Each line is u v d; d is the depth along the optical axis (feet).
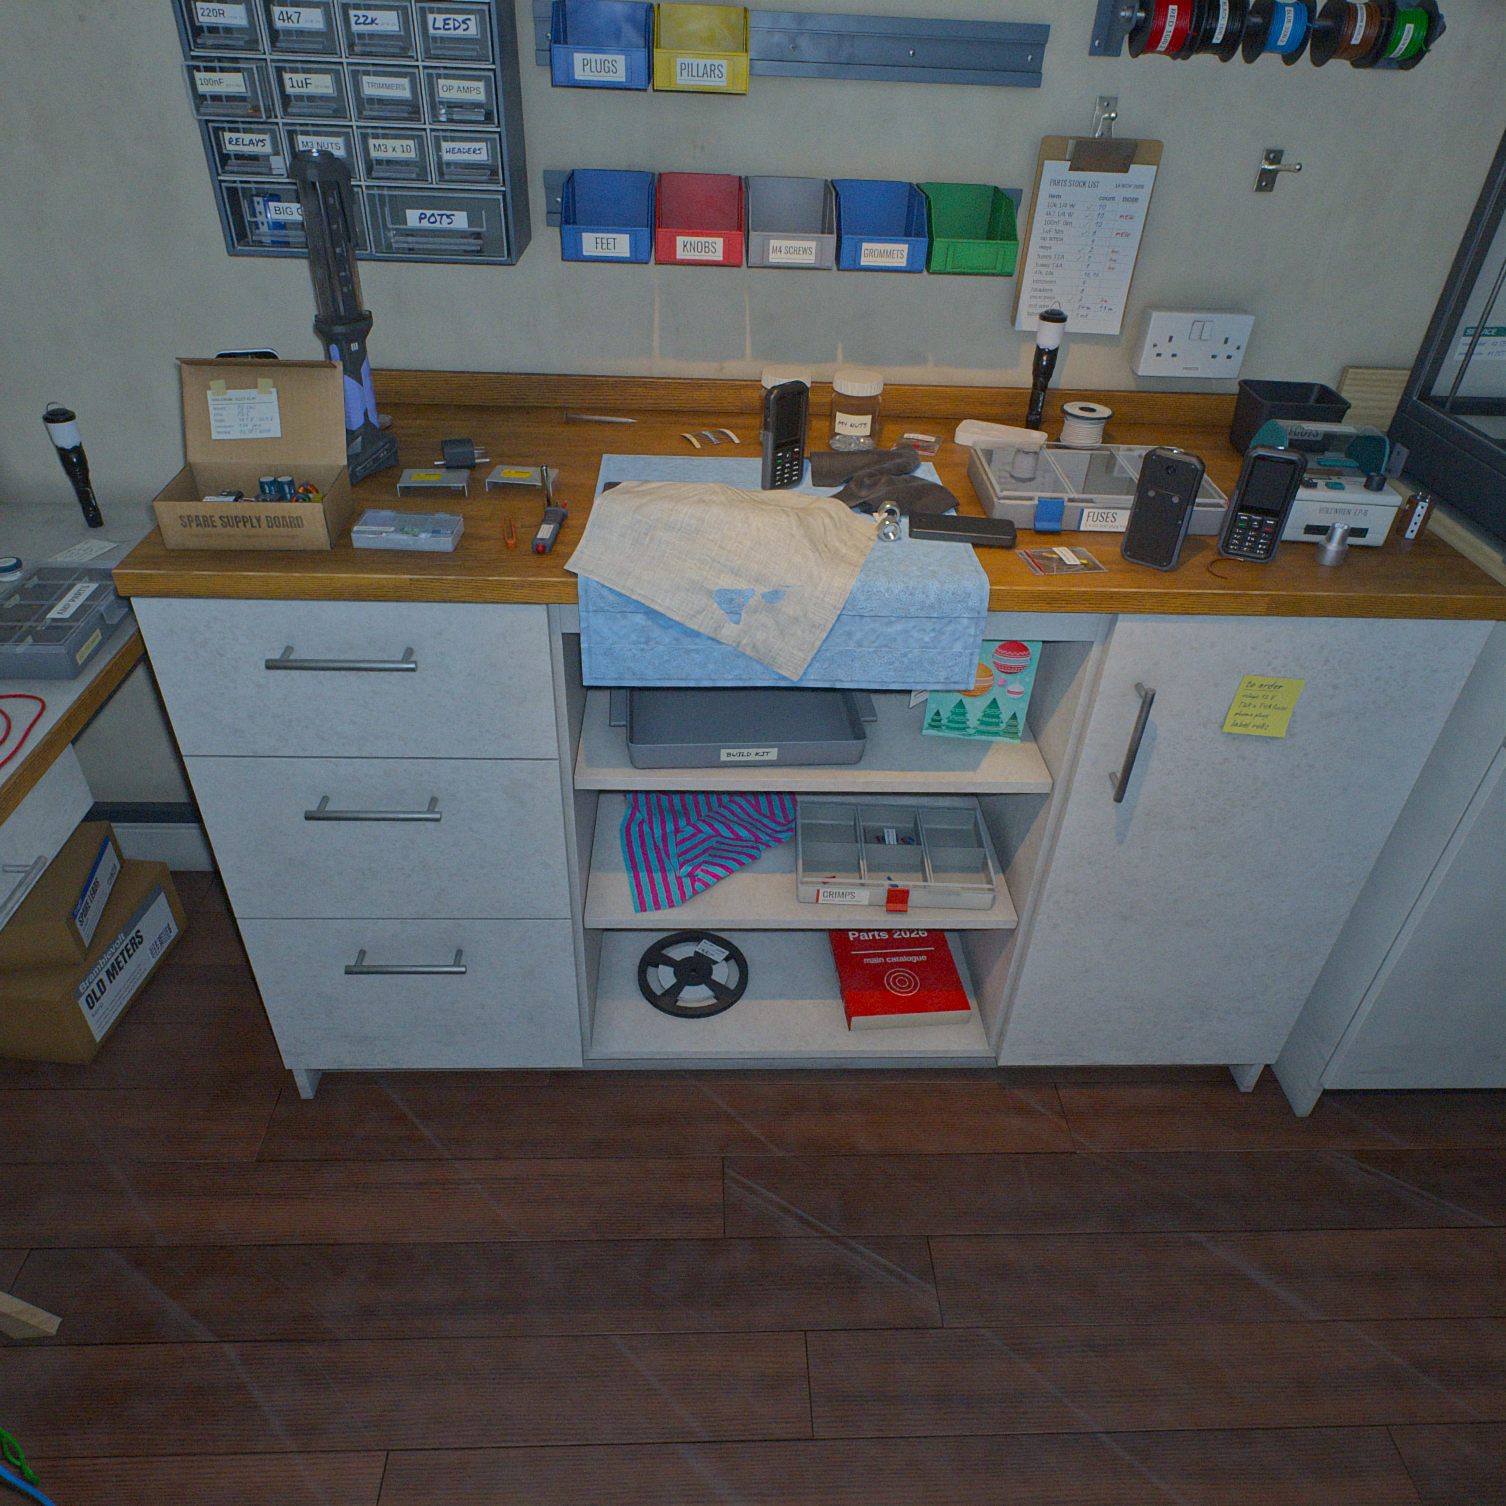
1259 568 3.990
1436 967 4.839
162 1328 4.486
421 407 5.062
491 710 4.029
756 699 4.866
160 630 3.782
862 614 3.784
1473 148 4.682
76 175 4.538
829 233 4.437
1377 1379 4.514
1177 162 4.670
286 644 3.834
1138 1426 4.329
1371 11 4.122
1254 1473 4.208
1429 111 4.593
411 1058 5.166
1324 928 4.886
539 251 4.778
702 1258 4.823
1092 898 4.720
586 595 3.707
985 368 5.153
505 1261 4.776
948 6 4.311
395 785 4.215
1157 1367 4.518
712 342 5.034
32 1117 5.266
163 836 6.557
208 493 4.008
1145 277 4.940
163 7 4.215
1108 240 4.771
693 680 3.904
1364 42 4.159
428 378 5.029
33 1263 4.686
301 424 3.954
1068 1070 5.746
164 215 4.638
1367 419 5.301
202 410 3.920
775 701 4.859
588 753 4.496
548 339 4.998
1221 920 4.830
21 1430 4.156
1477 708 4.313
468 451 4.397
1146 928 4.842
